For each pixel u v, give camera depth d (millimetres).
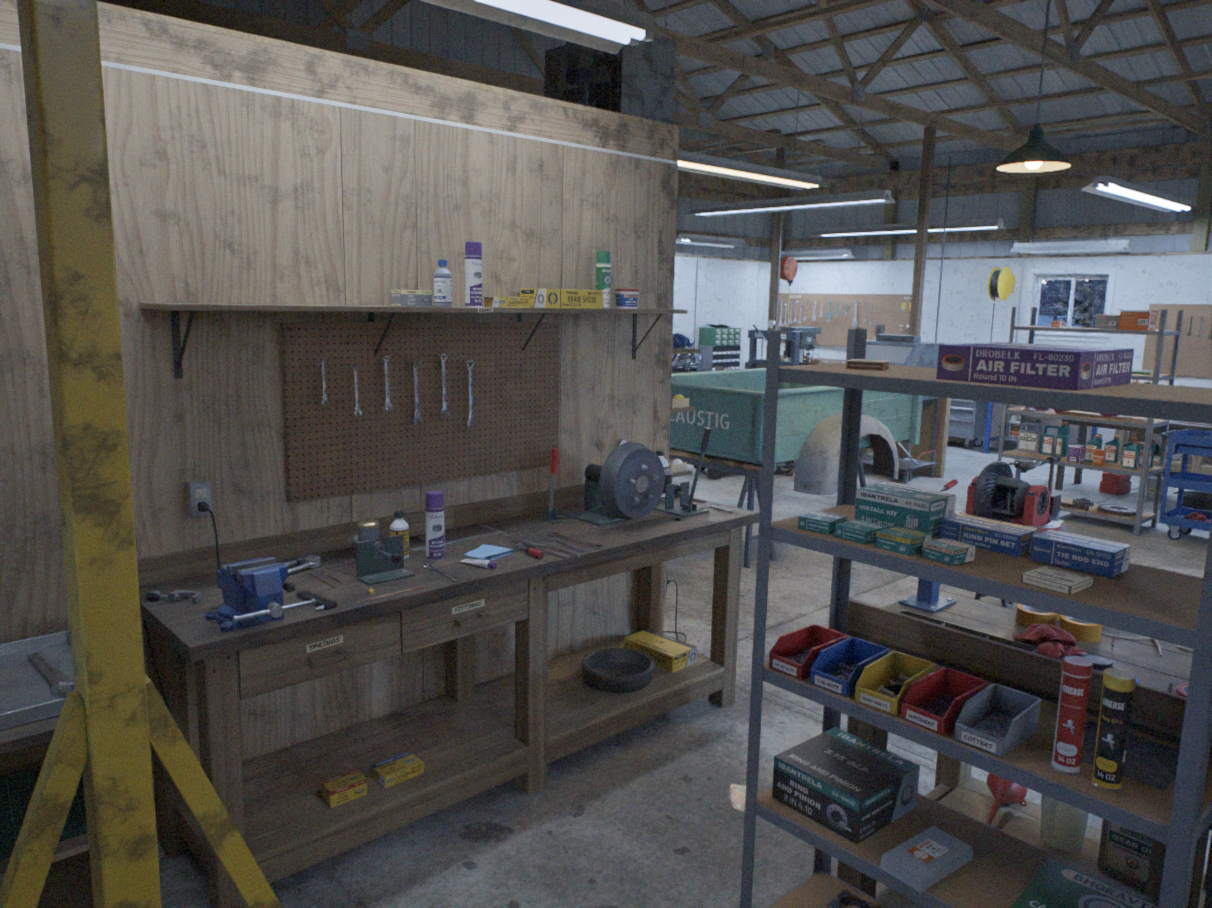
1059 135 10726
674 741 3695
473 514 3600
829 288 13232
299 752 3154
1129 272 10265
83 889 2548
